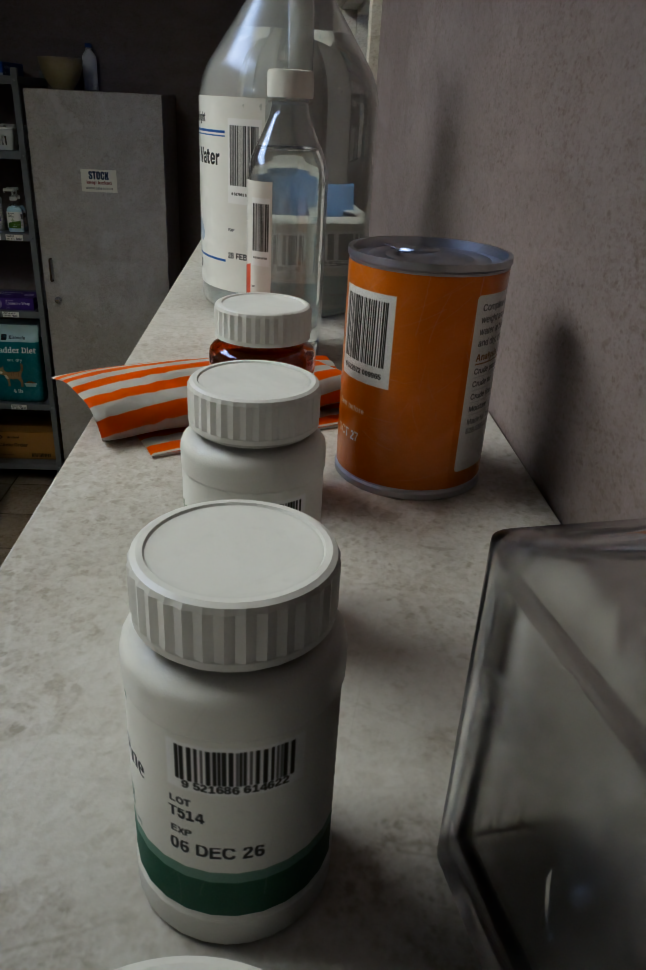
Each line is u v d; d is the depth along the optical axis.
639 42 0.292
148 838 0.164
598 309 0.323
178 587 0.136
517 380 0.431
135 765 0.159
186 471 0.239
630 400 0.292
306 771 0.153
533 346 0.405
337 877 0.186
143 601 0.138
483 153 0.518
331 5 2.428
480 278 0.323
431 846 0.195
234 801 0.148
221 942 0.168
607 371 0.313
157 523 0.155
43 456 3.872
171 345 0.571
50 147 3.192
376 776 0.214
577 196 0.350
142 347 0.563
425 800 0.207
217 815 0.150
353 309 0.347
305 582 0.138
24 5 3.315
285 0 3.342
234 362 0.252
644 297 0.283
